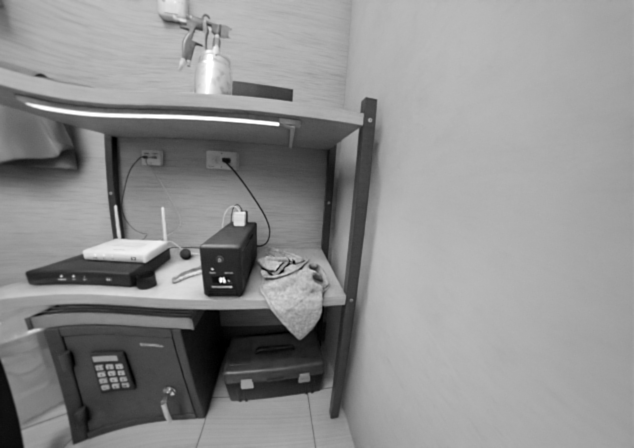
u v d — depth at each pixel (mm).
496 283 195
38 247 638
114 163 636
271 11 680
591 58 120
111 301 387
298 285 490
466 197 243
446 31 258
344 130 503
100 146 630
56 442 486
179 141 707
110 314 437
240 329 920
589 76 120
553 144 143
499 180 197
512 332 169
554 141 142
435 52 287
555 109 139
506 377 166
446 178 278
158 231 750
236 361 670
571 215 131
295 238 894
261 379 652
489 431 172
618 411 107
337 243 864
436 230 296
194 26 403
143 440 483
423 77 322
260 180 811
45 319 401
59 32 543
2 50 531
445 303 267
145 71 620
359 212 486
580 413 119
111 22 563
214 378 706
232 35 669
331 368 868
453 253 260
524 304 162
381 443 384
